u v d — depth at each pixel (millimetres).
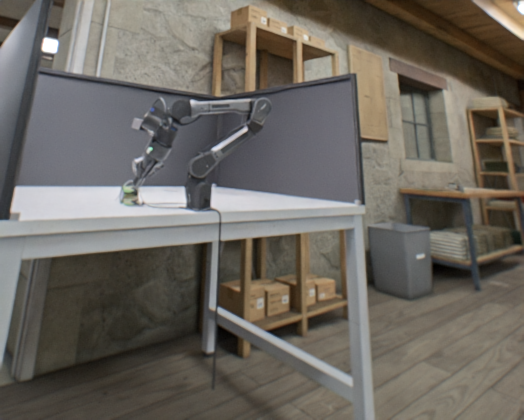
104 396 1652
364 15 4471
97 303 2016
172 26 2704
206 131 2397
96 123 2006
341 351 2152
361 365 1377
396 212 4006
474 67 6465
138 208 1150
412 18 4481
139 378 1800
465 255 3675
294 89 2019
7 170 859
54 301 1893
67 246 905
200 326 2316
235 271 2599
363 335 1409
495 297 3224
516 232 5083
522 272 4106
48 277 1899
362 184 1586
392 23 4883
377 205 3816
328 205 1499
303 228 1354
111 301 2062
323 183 1747
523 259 4755
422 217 4320
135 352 2041
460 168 5244
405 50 4953
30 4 4382
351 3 4341
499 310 2917
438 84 5361
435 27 4735
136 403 1614
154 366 1911
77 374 1811
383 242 3289
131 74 2424
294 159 1914
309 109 1908
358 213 1530
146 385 1746
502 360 2129
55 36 5142
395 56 4742
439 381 1886
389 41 4726
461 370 2001
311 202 1596
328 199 1707
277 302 2357
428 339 2356
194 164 1192
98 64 2280
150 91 2232
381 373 1937
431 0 4456
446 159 5200
